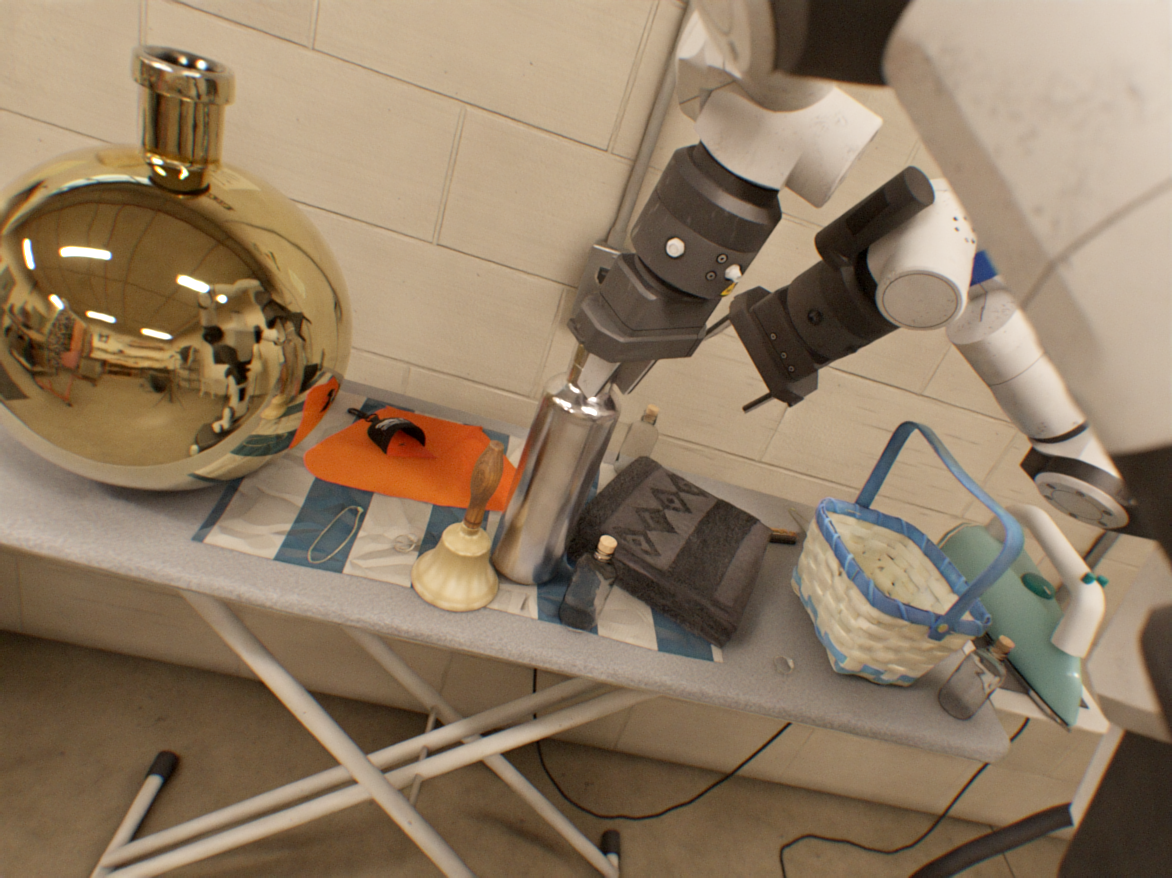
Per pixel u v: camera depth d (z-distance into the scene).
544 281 1.137
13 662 1.420
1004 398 0.659
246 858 1.271
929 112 0.193
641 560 0.759
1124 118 0.150
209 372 0.561
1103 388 0.171
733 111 0.468
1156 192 0.149
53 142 1.023
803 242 1.116
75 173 0.550
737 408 1.255
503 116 1.019
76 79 0.985
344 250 1.106
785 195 1.080
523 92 1.005
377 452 0.839
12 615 1.449
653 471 0.889
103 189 0.543
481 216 1.086
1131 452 0.172
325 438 0.832
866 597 0.716
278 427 0.630
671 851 1.531
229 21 0.956
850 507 0.861
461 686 1.575
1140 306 0.156
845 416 1.267
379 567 0.697
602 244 1.090
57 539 0.612
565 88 1.003
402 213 1.081
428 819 1.426
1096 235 0.159
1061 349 0.185
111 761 1.330
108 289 0.524
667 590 0.752
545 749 1.636
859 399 1.251
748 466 1.313
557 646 0.689
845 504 0.858
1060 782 1.787
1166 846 0.302
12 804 1.226
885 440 1.293
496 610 0.702
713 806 1.652
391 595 0.675
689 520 0.827
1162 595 0.306
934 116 0.191
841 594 0.755
